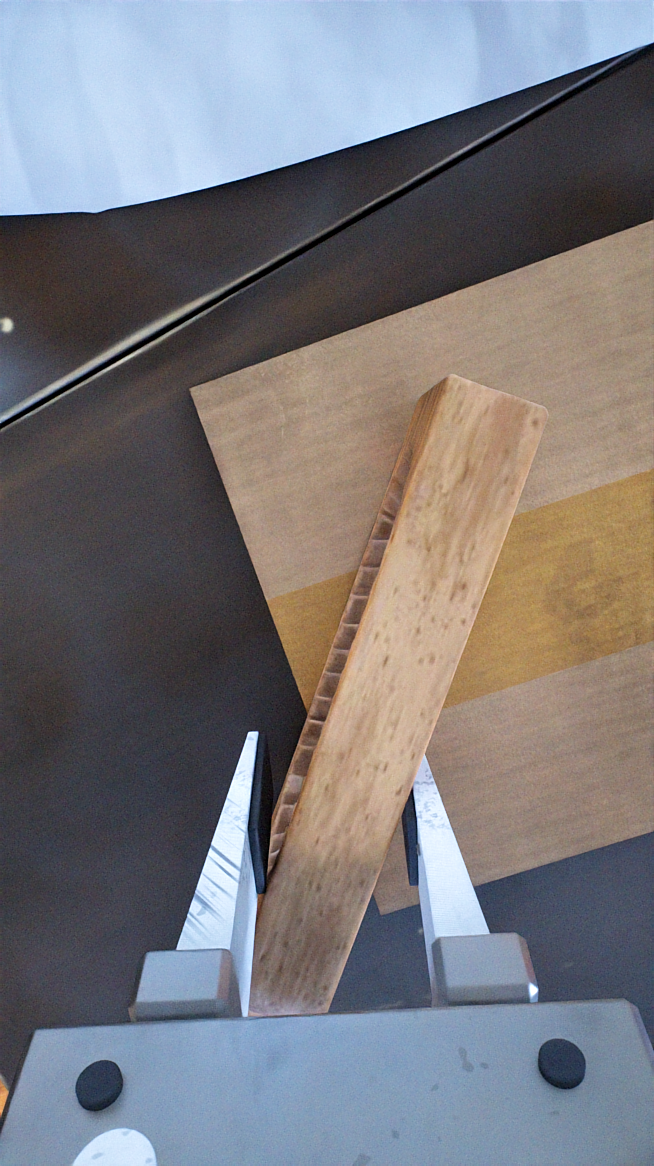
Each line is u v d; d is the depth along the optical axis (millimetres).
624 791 249
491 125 226
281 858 175
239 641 249
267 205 231
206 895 152
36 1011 269
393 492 227
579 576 240
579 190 229
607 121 226
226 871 157
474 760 249
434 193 230
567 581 240
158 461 242
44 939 265
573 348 231
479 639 243
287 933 178
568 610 241
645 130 226
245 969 157
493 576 240
